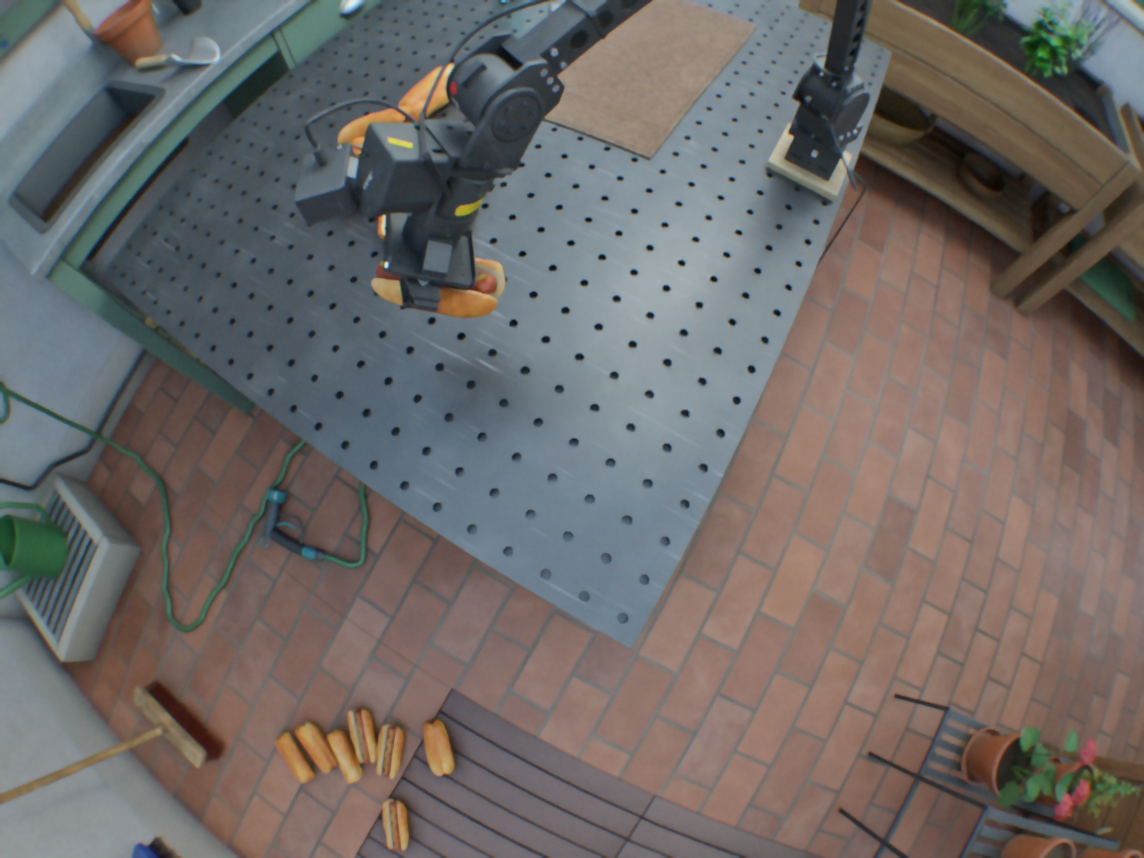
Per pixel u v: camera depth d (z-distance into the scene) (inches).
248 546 52.54
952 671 47.85
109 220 29.44
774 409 57.36
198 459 55.61
